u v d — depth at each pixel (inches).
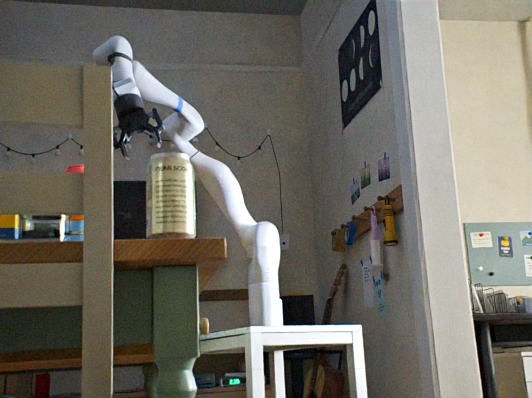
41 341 38.32
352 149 138.87
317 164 165.48
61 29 169.83
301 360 150.77
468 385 100.88
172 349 38.22
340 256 147.36
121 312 39.36
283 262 165.86
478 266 173.55
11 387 131.38
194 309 38.91
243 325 160.84
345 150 143.47
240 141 171.03
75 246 36.92
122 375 153.95
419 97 110.25
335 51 150.45
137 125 76.13
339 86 147.55
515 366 155.90
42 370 87.10
